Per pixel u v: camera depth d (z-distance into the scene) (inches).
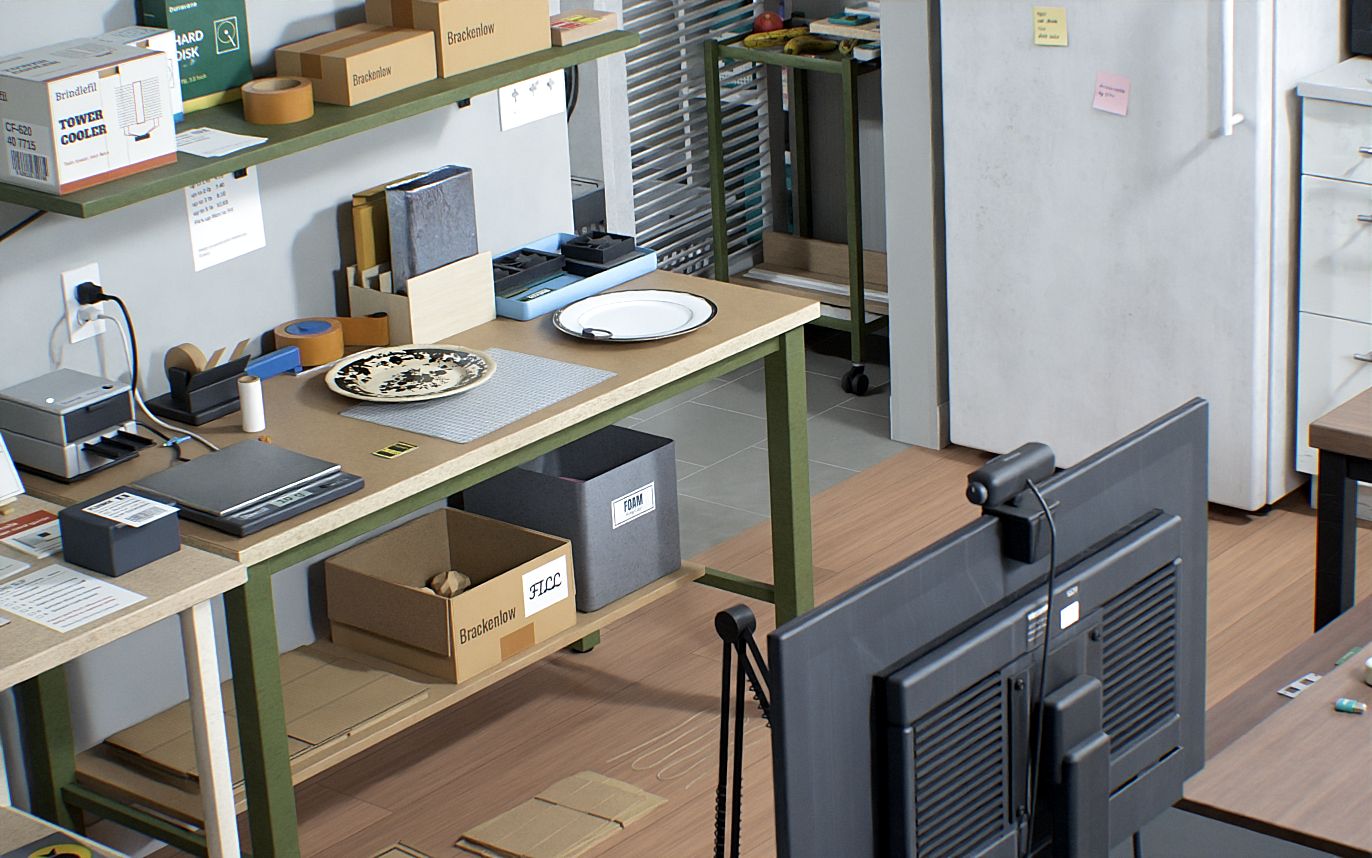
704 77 276.46
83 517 158.47
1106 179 232.94
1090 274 236.62
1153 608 88.77
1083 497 86.63
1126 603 87.51
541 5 188.99
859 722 79.29
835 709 78.53
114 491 161.92
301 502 164.92
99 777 180.81
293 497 165.49
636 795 195.25
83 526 158.38
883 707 79.62
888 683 79.24
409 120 198.29
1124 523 88.35
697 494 247.38
